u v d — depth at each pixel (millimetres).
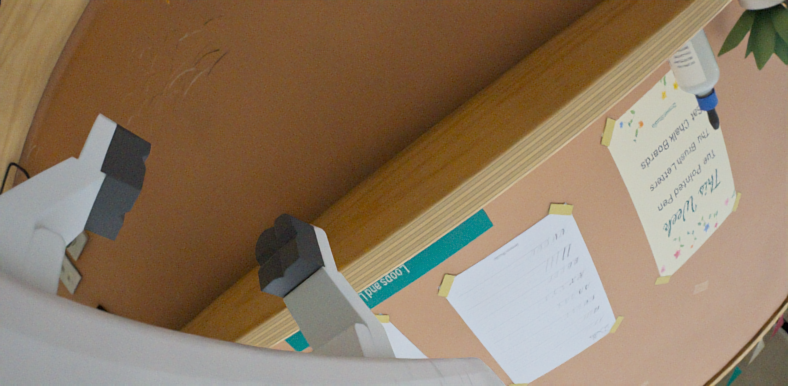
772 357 1077
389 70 367
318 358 56
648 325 478
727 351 523
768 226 418
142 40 352
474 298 454
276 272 90
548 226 419
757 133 364
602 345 488
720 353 522
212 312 394
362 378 60
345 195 401
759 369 1115
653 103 365
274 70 368
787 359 964
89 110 379
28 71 299
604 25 243
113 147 53
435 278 445
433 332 473
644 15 193
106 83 368
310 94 376
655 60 167
